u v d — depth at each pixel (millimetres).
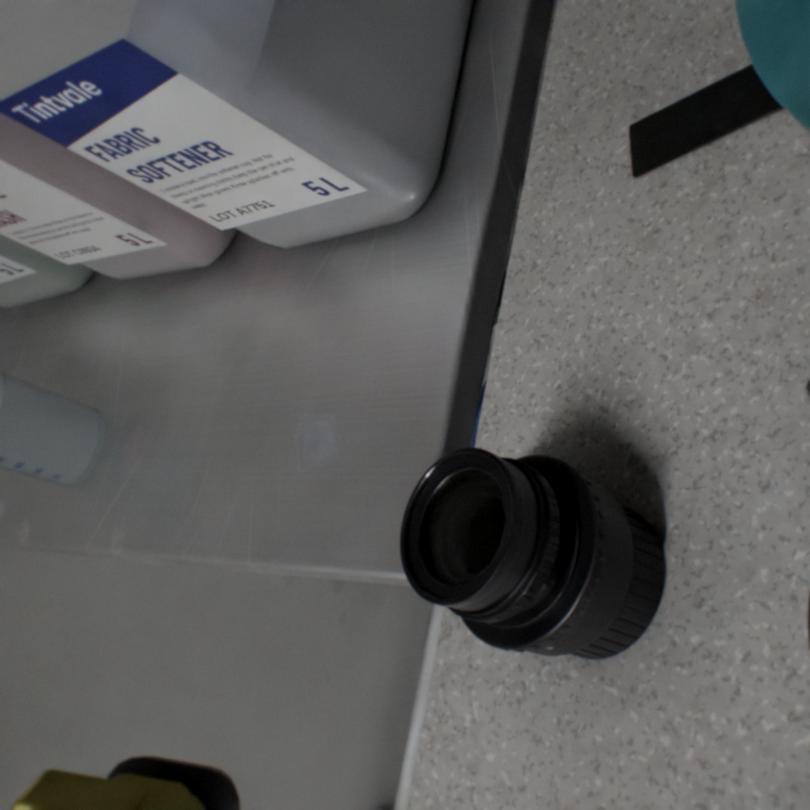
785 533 380
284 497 564
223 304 662
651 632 401
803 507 379
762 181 436
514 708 429
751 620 378
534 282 499
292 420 581
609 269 472
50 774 115
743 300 423
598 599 376
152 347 700
